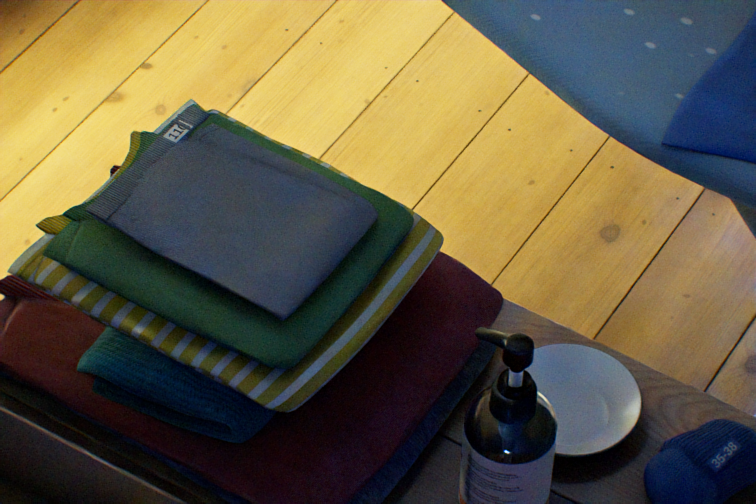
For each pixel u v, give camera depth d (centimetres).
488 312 153.3
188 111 150.6
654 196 271.1
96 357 144.5
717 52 156.3
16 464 146.5
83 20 291.1
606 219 268.4
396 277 145.8
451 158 275.0
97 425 149.6
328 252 142.2
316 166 149.9
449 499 148.4
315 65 286.0
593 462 150.6
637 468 150.3
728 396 250.4
